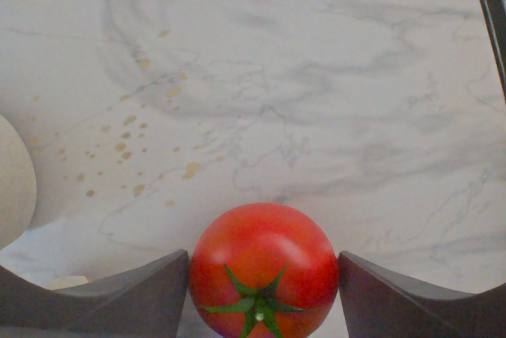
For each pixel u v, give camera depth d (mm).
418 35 142
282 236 124
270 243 123
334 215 163
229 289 124
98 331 69
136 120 160
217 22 147
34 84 159
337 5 142
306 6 143
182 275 135
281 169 160
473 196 156
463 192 156
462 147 151
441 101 147
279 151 158
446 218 159
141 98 157
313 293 123
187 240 171
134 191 167
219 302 128
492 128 148
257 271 122
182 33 149
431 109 149
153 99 157
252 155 159
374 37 144
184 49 151
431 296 73
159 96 156
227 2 145
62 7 150
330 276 127
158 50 152
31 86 160
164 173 164
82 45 153
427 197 157
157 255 174
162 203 168
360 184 159
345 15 143
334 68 148
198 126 158
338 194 160
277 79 151
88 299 67
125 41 152
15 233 153
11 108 163
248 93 153
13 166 143
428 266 165
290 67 149
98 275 180
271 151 158
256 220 128
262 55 149
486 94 145
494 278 164
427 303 70
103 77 156
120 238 174
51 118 162
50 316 55
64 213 173
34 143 165
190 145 160
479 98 146
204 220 168
